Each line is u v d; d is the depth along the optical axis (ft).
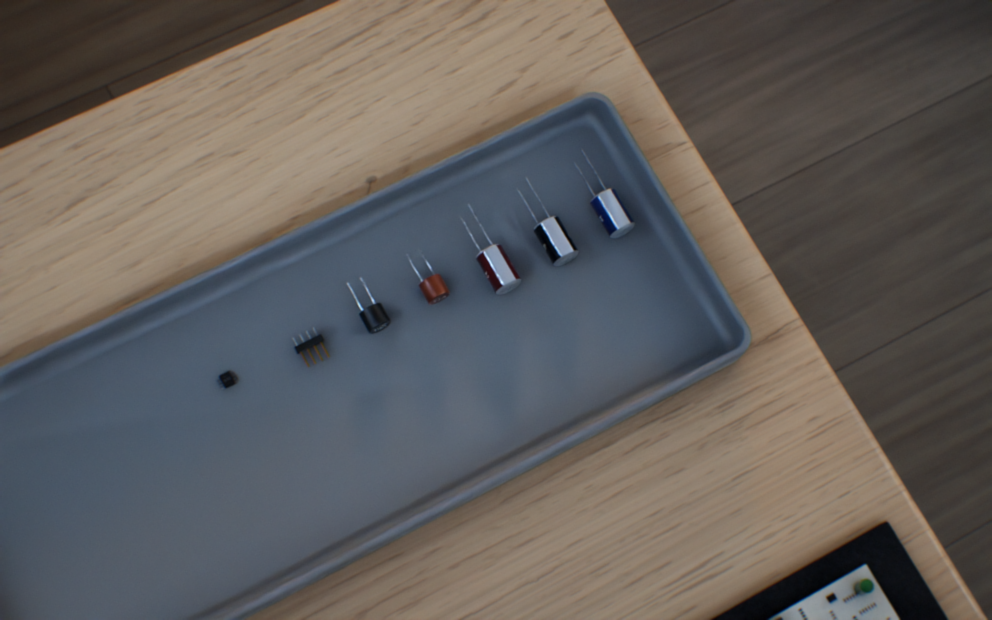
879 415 4.743
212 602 1.644
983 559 4.643
